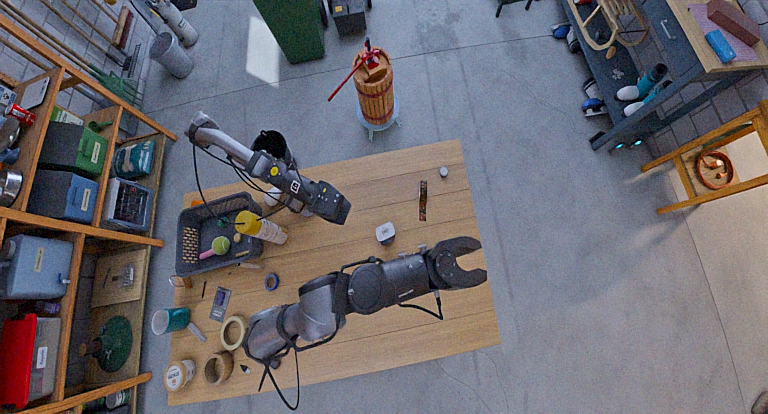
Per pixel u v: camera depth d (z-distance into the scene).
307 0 1.655
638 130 1.650
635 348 1.481
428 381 1.475
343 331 0.841
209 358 0.782
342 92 2.025
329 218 0.613
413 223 0.932
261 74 2.100
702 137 1.353
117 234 1.410
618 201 1.733
